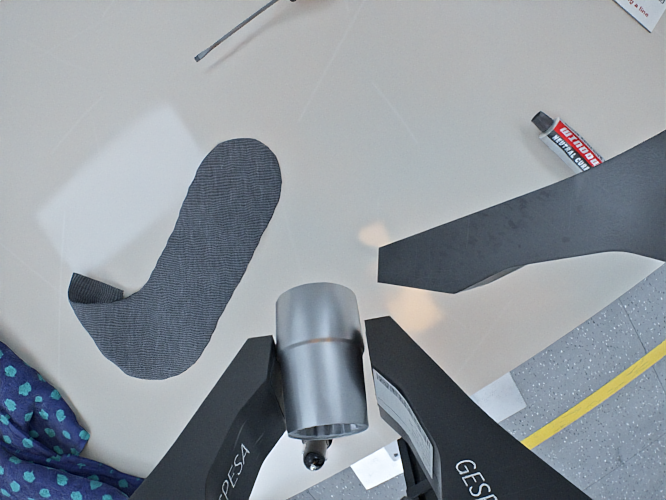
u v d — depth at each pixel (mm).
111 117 335
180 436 97
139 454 371
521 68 309
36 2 327
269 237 338
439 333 338
